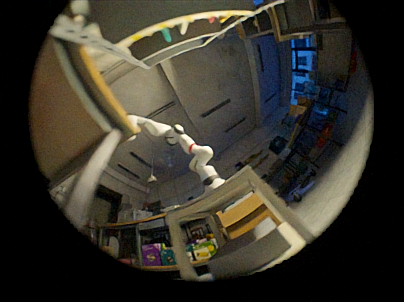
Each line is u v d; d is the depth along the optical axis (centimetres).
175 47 83.4
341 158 32.8
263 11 86.9
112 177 221.5
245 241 15.8
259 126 427.8
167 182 360.4
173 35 49.9
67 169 13.3
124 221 62.0
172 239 17.2
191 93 261.7
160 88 224.9
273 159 282.9
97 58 58.4
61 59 7.2
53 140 11.7
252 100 371.1
